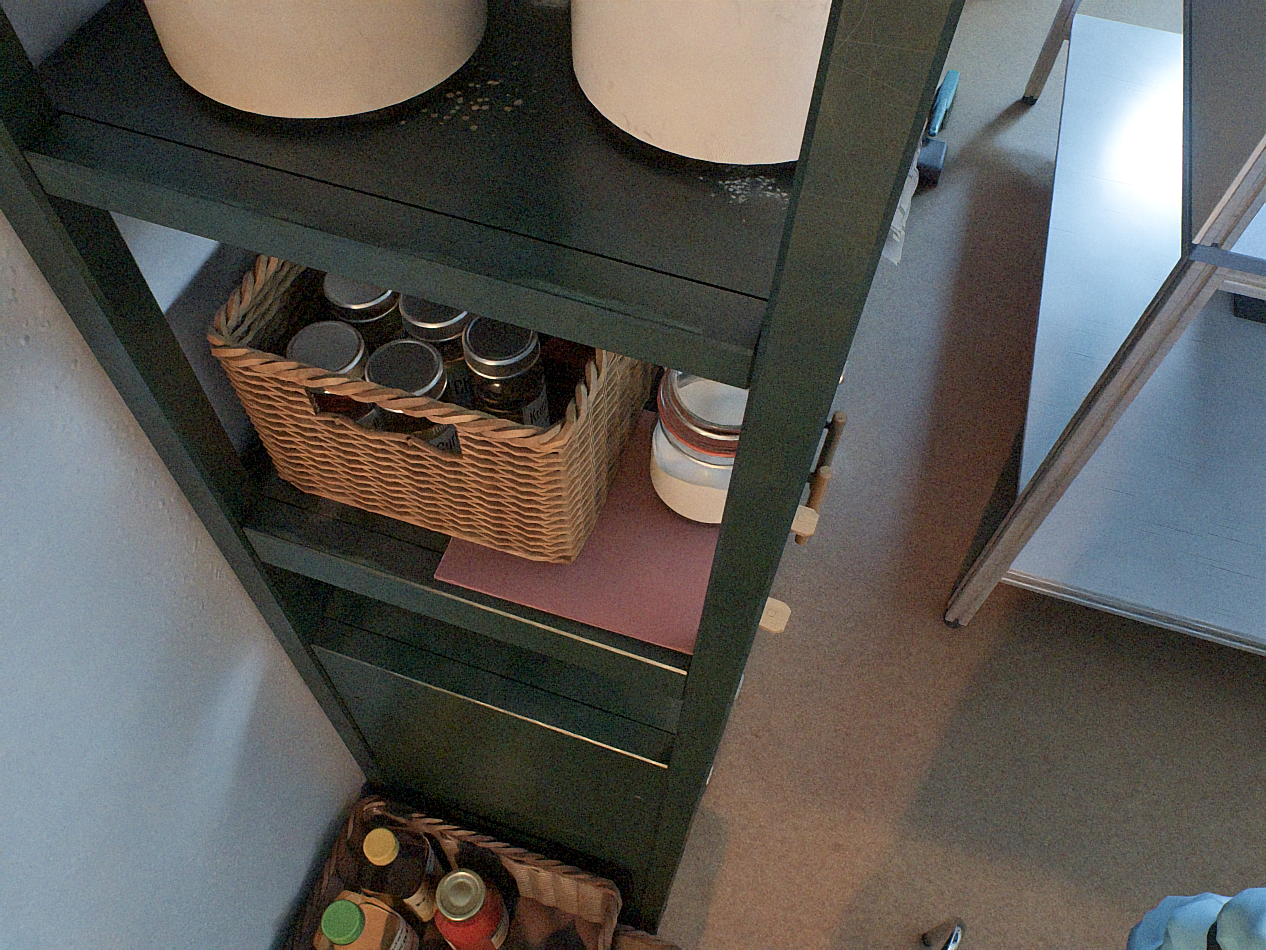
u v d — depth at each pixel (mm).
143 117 407
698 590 623
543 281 365
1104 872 1492
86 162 392
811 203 286
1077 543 1535
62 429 518
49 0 435
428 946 1217
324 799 1045
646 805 856
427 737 909
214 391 640
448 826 1079
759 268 373
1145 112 2122
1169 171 2020
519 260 371
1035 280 2160
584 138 410
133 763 674
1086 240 1902
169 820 743
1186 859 1507
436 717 847
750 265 373
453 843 1132
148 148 397
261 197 384
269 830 929
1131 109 2126
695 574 629
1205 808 1550
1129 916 1460
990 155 2381
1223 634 1480
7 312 462
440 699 799
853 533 1798
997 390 1990
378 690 838
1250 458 1635
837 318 319
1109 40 2260
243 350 540
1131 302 1817
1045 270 1854
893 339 2054
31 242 439
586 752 786
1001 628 1705
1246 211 919
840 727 1600
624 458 675
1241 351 1762
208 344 619
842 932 1434
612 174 398
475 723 824
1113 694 1647
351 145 402
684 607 616
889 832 1513
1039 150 2398
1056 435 1646
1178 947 517
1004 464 1892
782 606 808
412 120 412
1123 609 1514
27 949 619
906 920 1446
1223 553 1534
